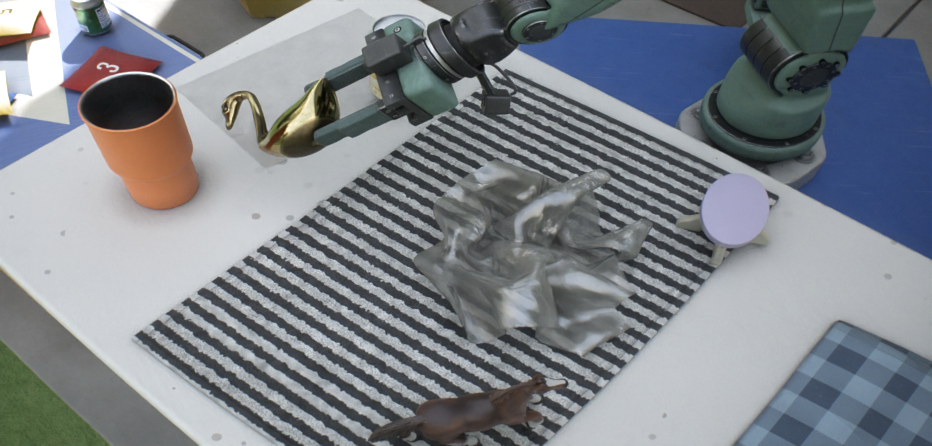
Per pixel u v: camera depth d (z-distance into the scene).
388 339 0.843
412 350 0.834
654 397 0.792
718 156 1.004
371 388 0.805
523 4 0.820
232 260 0.919
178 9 2.299
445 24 0.880
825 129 1.157
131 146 0.859
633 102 1.203
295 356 0.832
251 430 0.779
